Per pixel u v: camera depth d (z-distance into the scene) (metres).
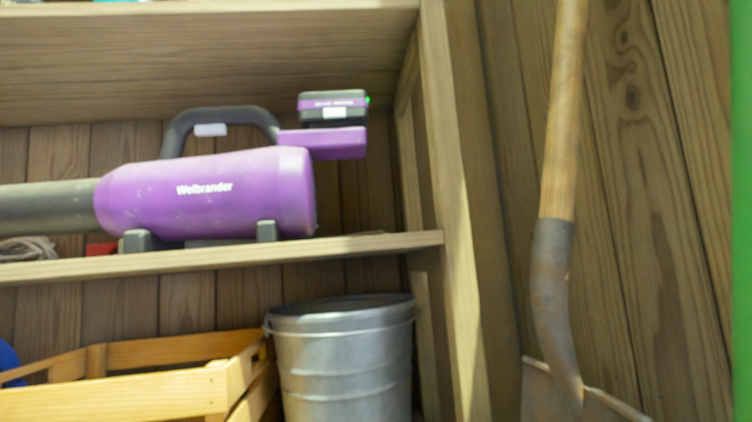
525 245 0.731
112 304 0.729
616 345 0.494
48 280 0.531
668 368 0.414
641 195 0.436
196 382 0.422
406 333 0.525
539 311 0.345
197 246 0.584
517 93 0.725
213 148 0.799
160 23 0.497
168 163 0.488
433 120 0.482
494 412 0.752
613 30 0.464
